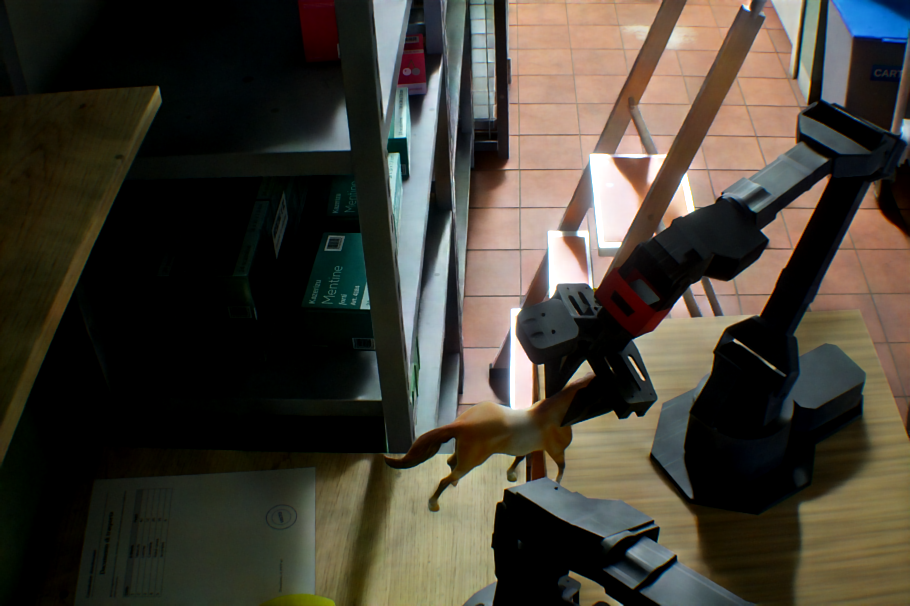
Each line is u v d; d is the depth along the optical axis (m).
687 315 2.858
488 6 4.044
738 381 1.215
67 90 1.298
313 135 1.173
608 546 0.773
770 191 1.016
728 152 3.435
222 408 1.421
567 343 0.964
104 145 0.962
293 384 1.421
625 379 1.004
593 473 1.285
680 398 1.357
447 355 2.595
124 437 1.471
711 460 1.240
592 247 3.098
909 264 2.964
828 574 1.142
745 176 3.329
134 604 1.205
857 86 3.190
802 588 1.131
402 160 1.747
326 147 1.153
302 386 1.417
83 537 1.285
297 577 1.231
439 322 2.061
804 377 1.307
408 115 1.822
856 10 3.182
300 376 1.432
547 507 0.822
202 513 1.309
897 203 3.190
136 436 1.510
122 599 1.210
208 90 1.266
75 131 0.986
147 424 1.714
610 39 4.050
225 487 1.340
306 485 1.338
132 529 1.292
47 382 1.268
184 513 1.310
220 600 1.208
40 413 1.301
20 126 1.003
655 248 0.962
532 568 0.849
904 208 3.169
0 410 0.709
